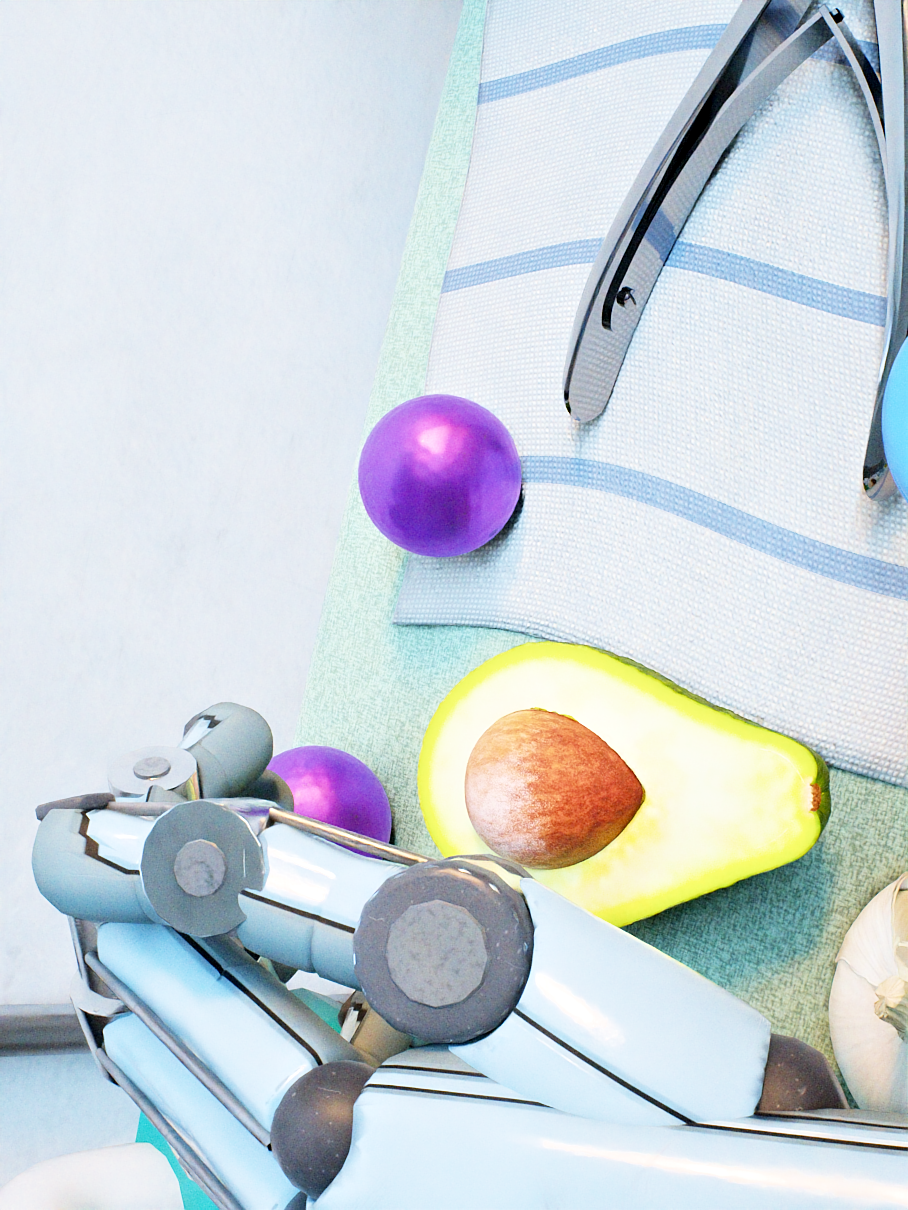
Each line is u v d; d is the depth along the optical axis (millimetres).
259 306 576
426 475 379
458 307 435
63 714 553
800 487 345
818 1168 167
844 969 282
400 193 610
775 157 360
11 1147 570
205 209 551
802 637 339
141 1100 231
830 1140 170
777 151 360
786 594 344
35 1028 540
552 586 396
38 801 552
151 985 213
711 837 320
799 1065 182
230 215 559
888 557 326
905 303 308
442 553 395
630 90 397
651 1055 177
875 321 335
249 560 597
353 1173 181
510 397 416
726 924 345
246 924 198
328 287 596
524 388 412
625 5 402
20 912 555
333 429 612
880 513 329
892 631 323
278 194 571
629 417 385
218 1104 220
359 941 191
